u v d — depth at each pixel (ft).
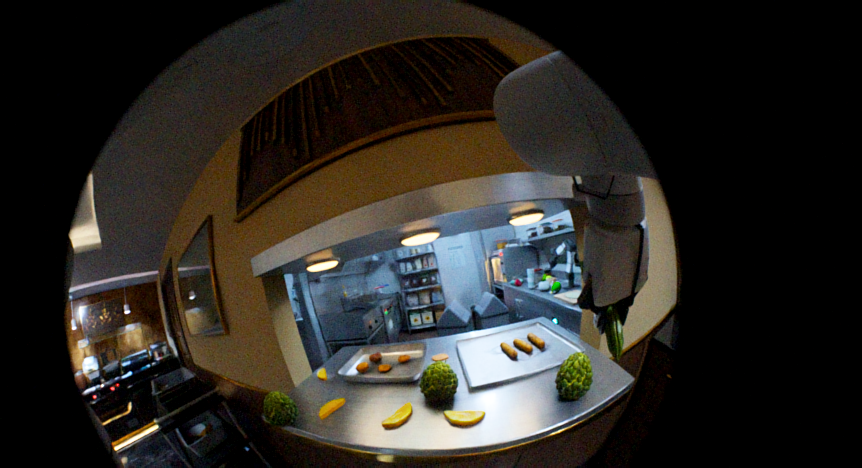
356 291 11.052
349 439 1.100
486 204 1.005
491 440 0.750
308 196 1.572
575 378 0.628
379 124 1.175
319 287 8.152
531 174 0.822
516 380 1.188
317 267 2.012
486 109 0.832
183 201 2.889
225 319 2.444
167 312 5.088
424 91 0.958
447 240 11.460
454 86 0.844
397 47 0.791
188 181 2.384
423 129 1.113
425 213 1.157
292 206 1.650
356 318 7.009
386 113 1.130
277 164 1.579
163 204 2.373
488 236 8.455
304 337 8.312
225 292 2.323
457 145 1.071
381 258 11.843
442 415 1.151
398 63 0.901
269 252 1.670
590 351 0.895
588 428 0.763
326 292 8.608
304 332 8.256
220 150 2.103
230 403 3.186
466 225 1.600
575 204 0.848
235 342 2.443
